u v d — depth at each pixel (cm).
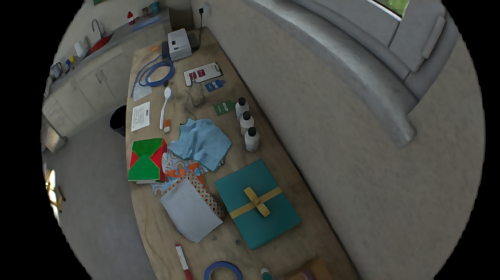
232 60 87.6
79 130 156.5
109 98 159.0
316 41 26.8
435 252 13.5
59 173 115.1
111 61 128.3
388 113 19.4
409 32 16.2
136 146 54.0
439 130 14.0
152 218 46.8
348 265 42.2
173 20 180.1
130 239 106.1
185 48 86.3
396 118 18.6
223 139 62.7
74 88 108.0
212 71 84.5
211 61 89.6
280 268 42.5
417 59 17.2
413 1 12.1
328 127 37.9
